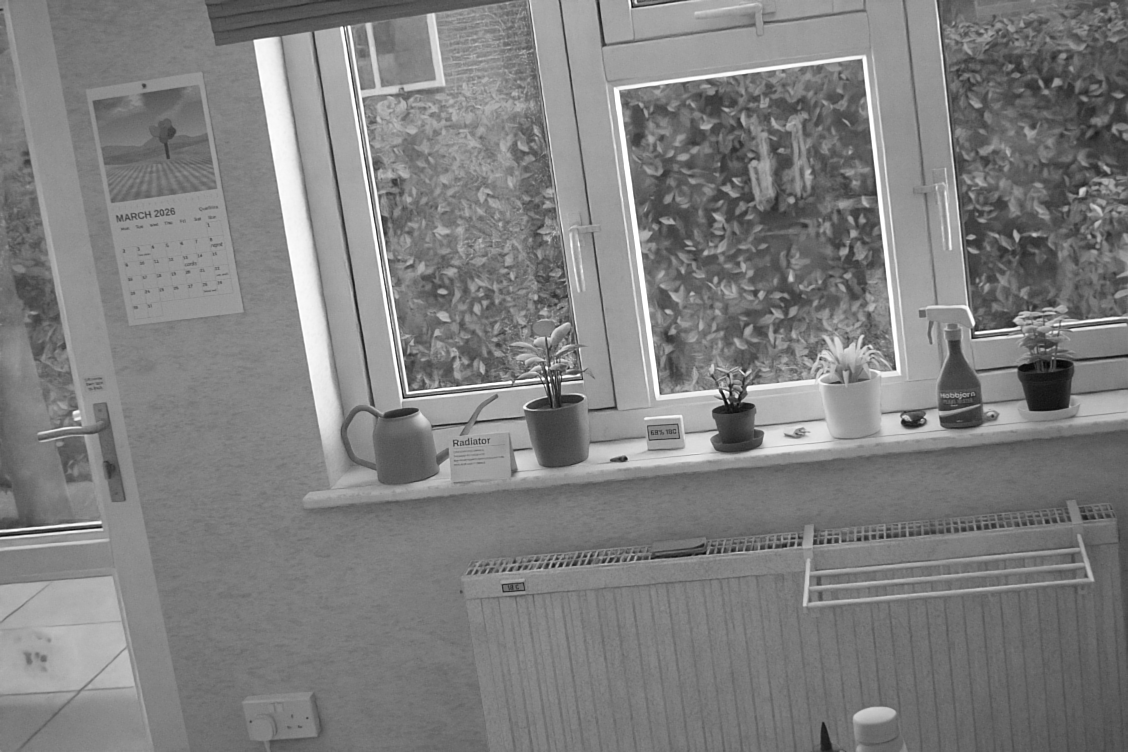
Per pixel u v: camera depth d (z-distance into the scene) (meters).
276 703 3.677
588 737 3.476
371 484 3.579
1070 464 3.343
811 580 3.319
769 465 3.387
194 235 3.517
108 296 3.579
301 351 3.538
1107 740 3.312
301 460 3.588
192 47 3.440
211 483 3.630
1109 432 3.272
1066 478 3.350
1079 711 3.301
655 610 3.398
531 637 3.445
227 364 3.569
